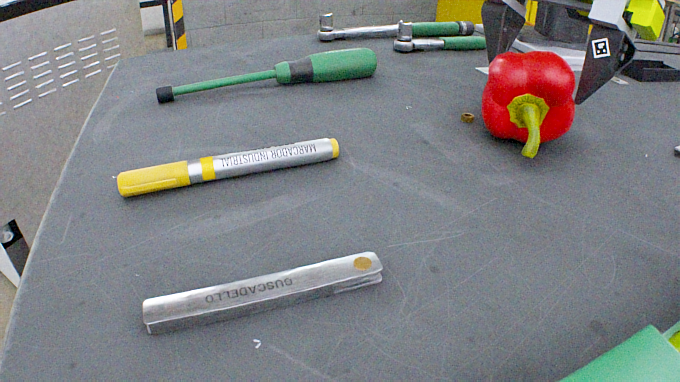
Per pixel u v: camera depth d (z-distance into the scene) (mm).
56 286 175
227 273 189
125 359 145
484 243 209
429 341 158
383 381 143
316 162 278
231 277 187
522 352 152
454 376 144
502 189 253
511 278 187
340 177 262
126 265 191
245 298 167
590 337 155
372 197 244
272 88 405
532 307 172
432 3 2433
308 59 405
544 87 260
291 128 324
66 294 171
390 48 552
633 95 446
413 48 533
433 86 417
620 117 375
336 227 220
